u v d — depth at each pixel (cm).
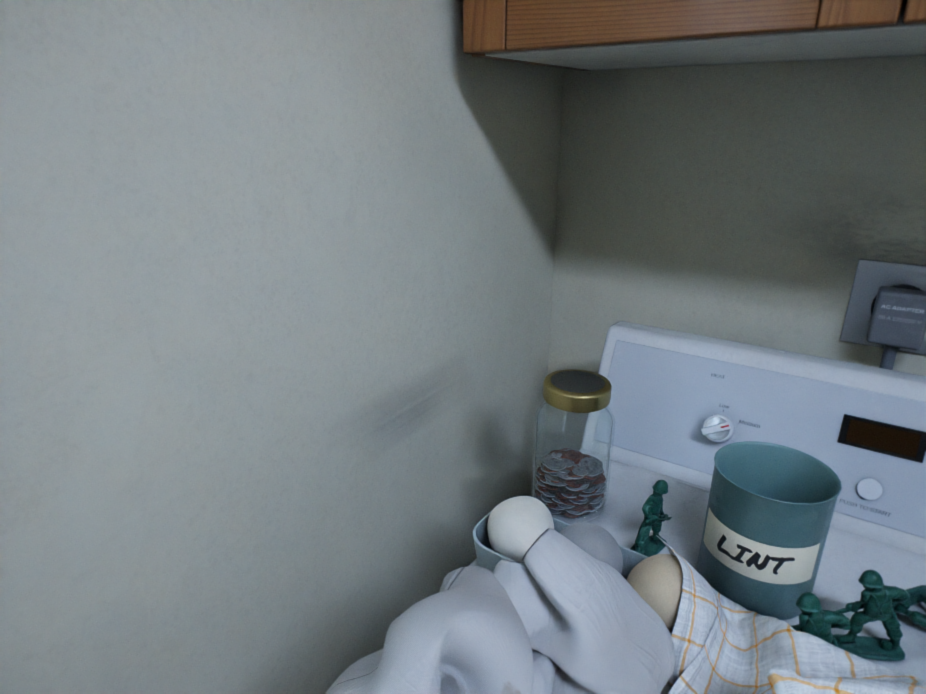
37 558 43.7
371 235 66.0
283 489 62.7
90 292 43.0
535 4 61.3
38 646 45.1
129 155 43.3
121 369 46.0
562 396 65.3
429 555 90.6
